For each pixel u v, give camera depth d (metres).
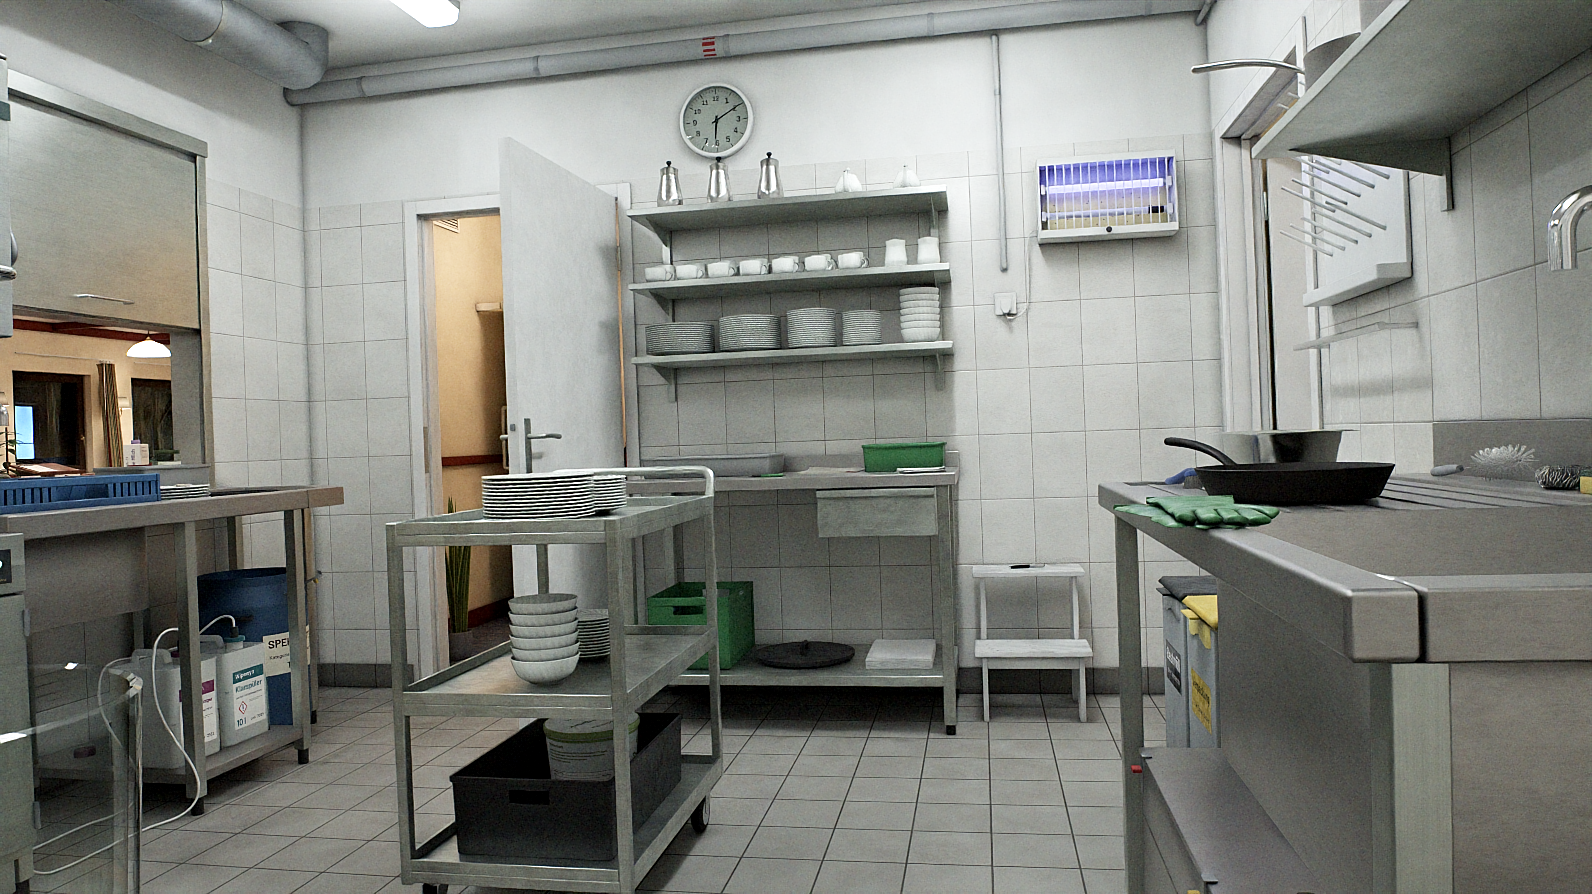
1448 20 1.318
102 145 3.361
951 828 2.594
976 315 3.929
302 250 4.421
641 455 4.170
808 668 3.588
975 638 3.939
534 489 2.110
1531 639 0.650
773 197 3.845
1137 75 3.817
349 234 4.395
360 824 2.755
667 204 3.914
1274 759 1.029
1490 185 1.738
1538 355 1.608
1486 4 1.267
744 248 4.087
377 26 3.978
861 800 2.821
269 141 4.226
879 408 3.998
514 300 3.281
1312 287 2.666
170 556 3.628
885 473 3.525
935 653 3.756
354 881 2.384
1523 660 0.652
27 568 2.451
